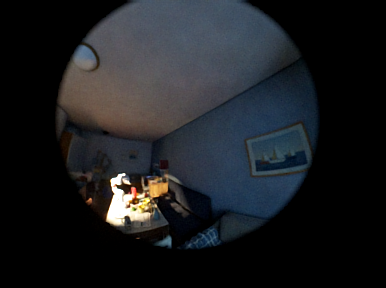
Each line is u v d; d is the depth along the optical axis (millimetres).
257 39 411
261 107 820
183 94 1111
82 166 2011
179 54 605
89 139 2744
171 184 1867
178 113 1607
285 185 392
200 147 1553
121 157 3538
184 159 1872
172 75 813
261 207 467
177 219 865
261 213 428
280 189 414
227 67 722
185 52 591
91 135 2876
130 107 1293
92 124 1925
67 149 1282
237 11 264
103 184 1842
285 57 460
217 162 1166
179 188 1566
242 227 362
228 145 1100
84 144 2344
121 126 2155
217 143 1265
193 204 1100
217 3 241
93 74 577
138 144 4411
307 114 379
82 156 2118
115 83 781
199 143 1602
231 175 921
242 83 911
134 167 3744
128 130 2538
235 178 862
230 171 953
